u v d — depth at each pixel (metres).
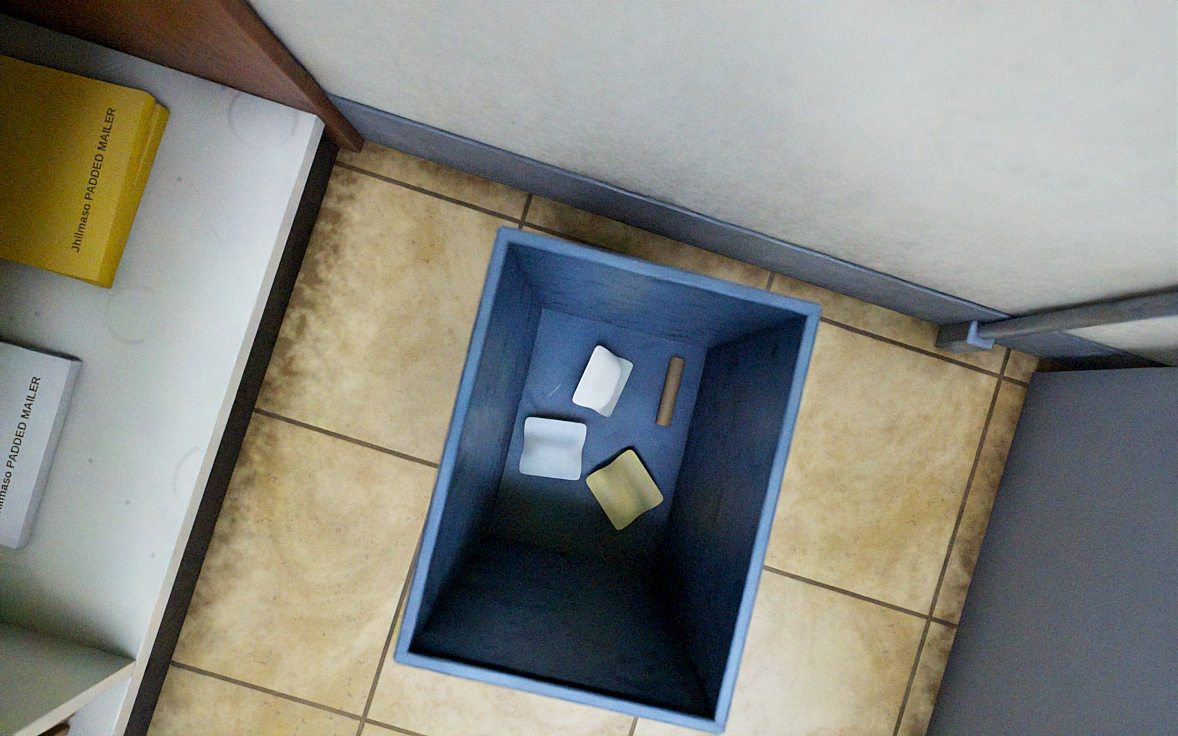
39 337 0.577
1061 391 0.649
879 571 0.692
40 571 0.573
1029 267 0.480
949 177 0.385
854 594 0.691
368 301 0.677
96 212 0.555
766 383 0.432
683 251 0.690
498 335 0.420
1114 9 0.231
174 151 0.584
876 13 0.269
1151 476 0.522
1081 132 0.305
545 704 0.677
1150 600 0.491
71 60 0.582
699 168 0.489
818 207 0.492
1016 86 0.287
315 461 0.672
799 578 0.689
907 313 0.690
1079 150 0.319
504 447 0.629
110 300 0.580
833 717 0.688
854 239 0.535
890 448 0.695
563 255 0.378
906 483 0.695
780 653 0.687
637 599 0.570
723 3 0.293
